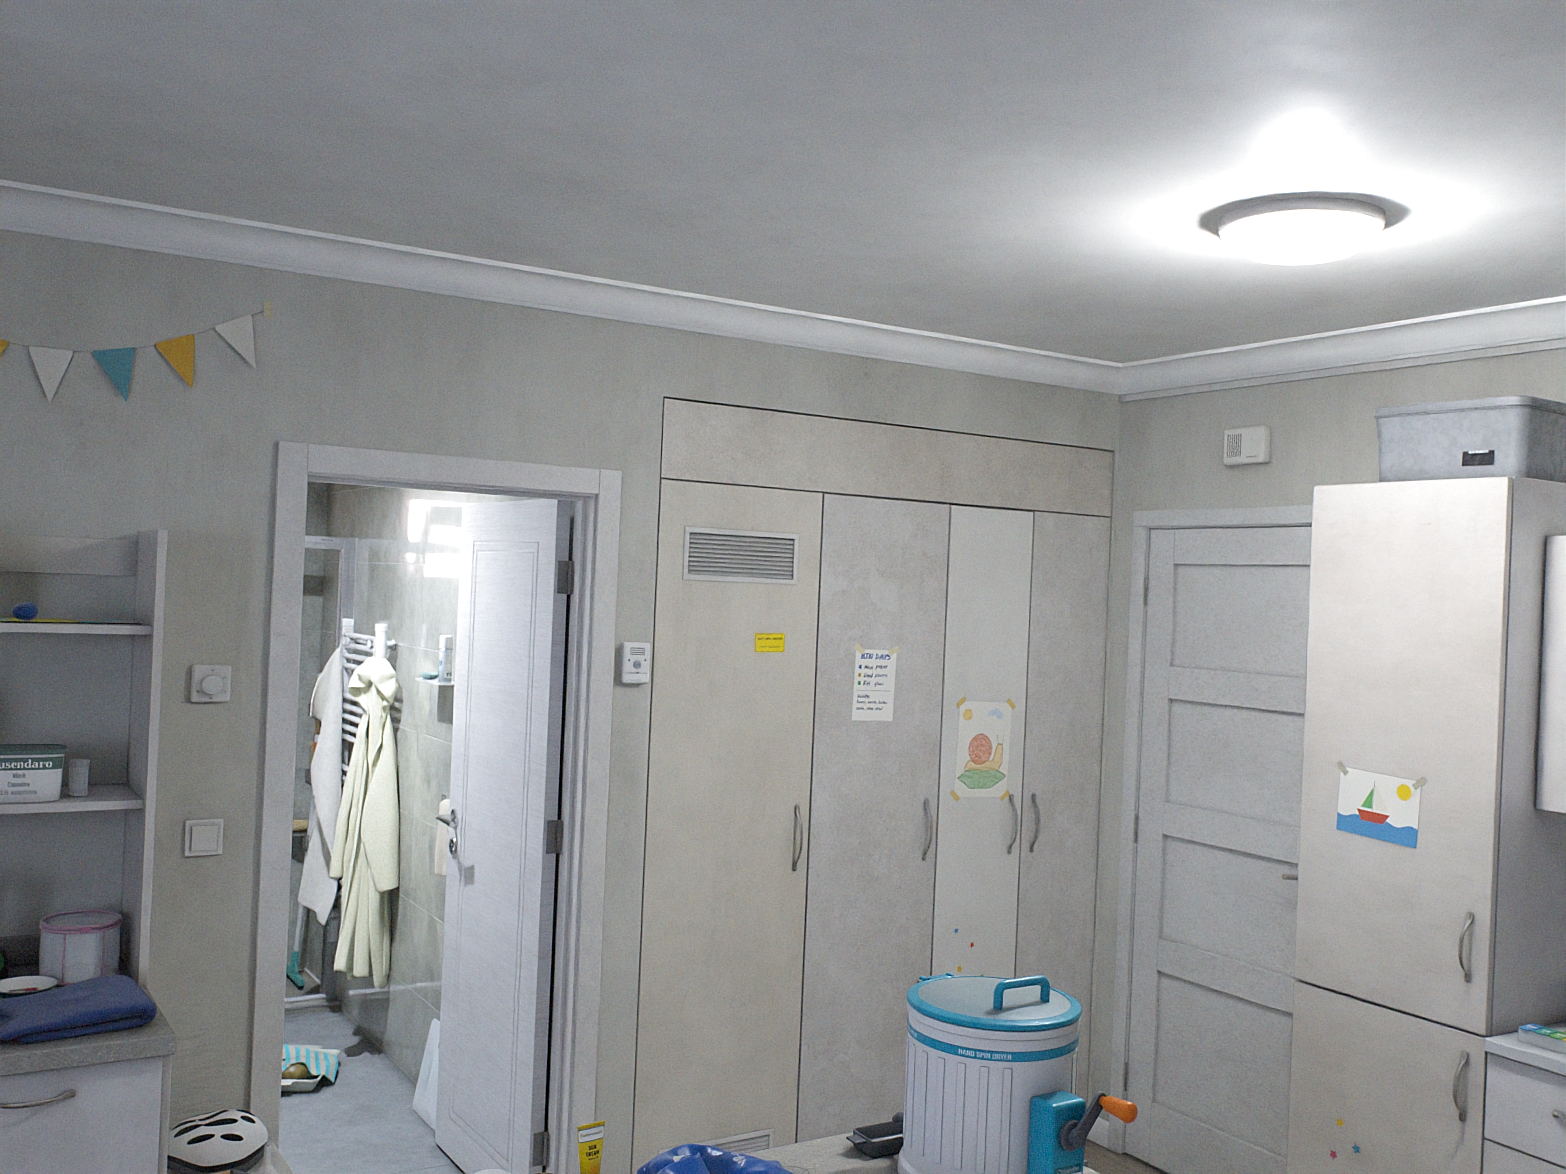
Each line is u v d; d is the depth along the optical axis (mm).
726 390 4055
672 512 3972
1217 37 2003
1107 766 4845
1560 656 3163
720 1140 4087
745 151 2615
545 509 3997
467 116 2483
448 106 2435
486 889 4260
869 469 4319
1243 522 4384
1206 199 2798
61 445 3173
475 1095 4272
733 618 4081
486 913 4253
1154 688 4682
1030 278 3547
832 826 4273
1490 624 3153
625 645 3873
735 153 2630
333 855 5331
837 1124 4302
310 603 6371
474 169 2804
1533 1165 3027
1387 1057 3326
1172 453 4652
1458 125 2319
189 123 2588
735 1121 4115
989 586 4573
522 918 4029
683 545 3992
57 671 3177
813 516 4217
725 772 4077
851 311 4057
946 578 4481
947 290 3726
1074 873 4788
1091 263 3364
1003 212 2954
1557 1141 2986
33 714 3154
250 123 2573
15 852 3140
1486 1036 3147
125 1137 2688
